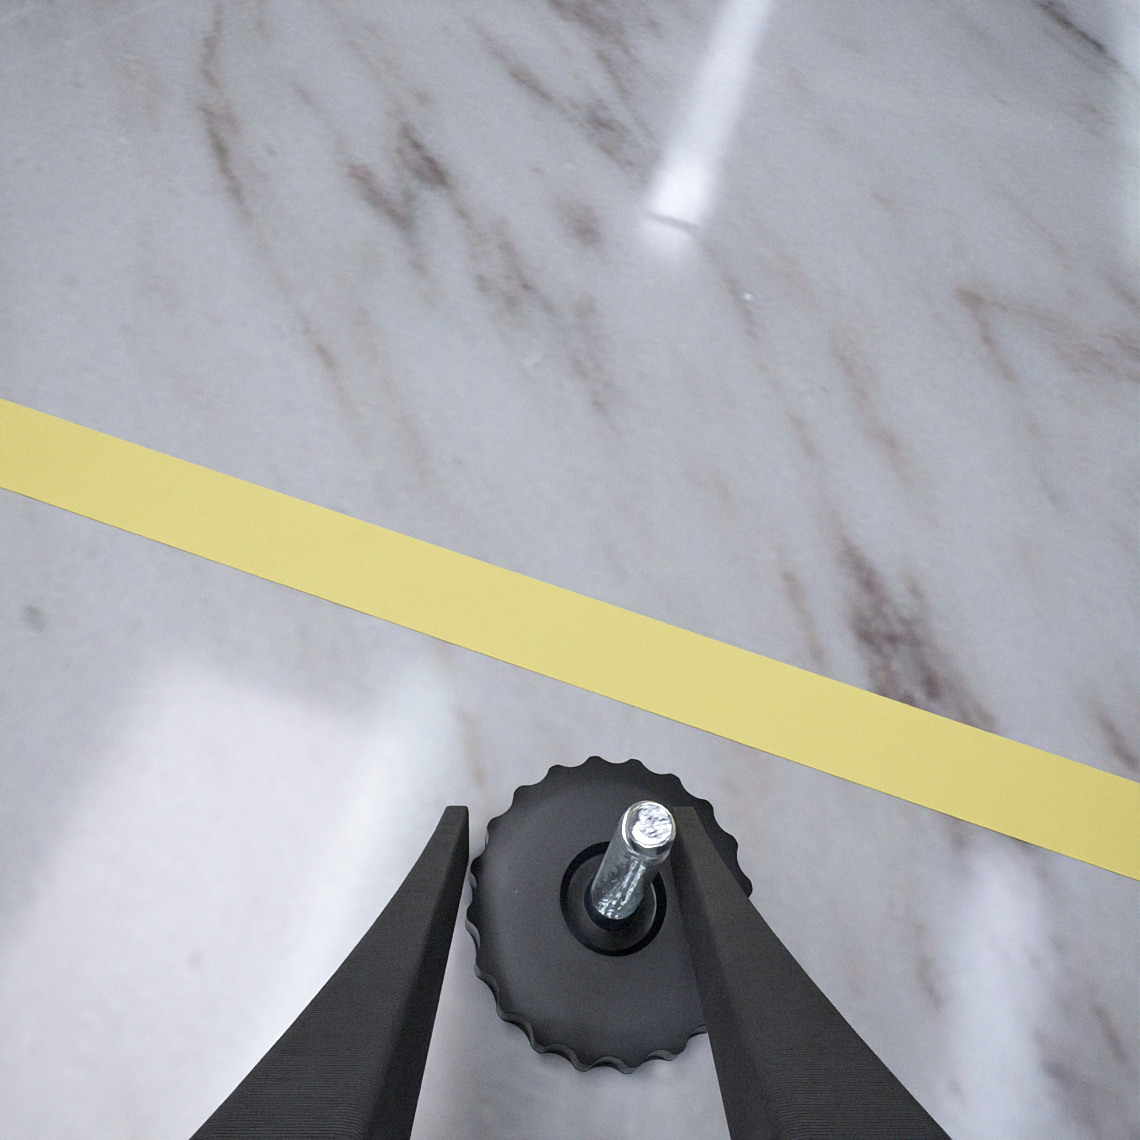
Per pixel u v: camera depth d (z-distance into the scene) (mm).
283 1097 86
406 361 230
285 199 254
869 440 232
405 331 235
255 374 224
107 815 170
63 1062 151
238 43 286
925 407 239
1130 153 303
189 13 291
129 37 282
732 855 170
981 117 305
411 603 197
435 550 204
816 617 205
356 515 207
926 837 183
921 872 180
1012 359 251
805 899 175
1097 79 323
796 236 267
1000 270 268
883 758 190
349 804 175
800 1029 97
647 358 238
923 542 218
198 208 249
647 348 240
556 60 298
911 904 176
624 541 210
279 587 196
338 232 250
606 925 162
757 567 210
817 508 220
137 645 187
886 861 180
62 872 165
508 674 192
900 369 245
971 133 300
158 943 161
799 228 269
